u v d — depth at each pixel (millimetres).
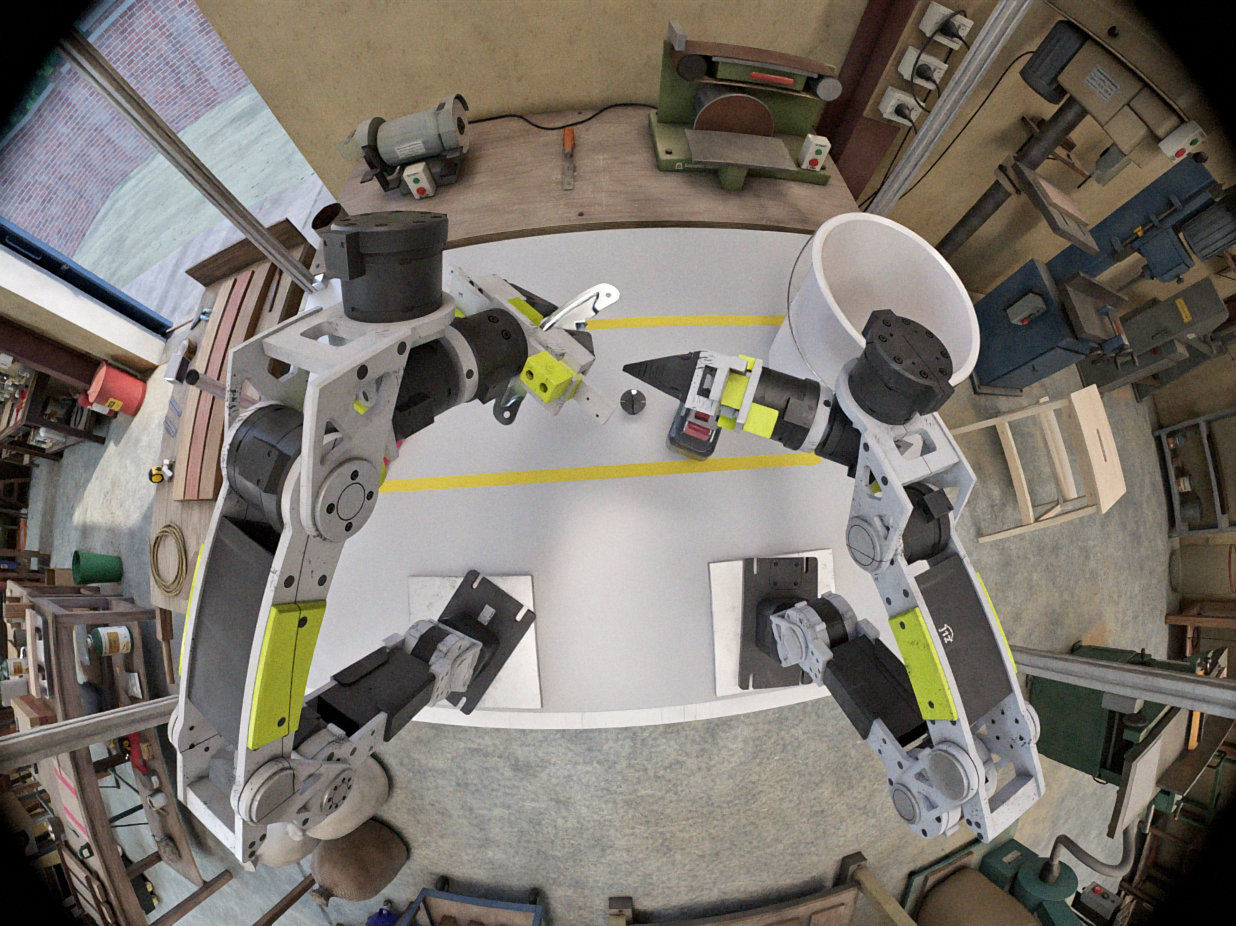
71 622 674
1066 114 337
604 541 598
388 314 167
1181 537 1238
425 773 1229
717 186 808
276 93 565
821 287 392
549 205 798
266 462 123
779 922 891
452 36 598
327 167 910
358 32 497
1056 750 890
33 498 1496
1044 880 549
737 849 1144
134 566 1382
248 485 134
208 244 1892
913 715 250
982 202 763
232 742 112
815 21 543
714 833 1168
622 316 674
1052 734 951
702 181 812
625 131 860
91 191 2369
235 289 993
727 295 682
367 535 602
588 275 693
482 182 824
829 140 947
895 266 475
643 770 1239
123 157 2483
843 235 449
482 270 702
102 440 1545
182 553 822
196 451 866
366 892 800
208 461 858
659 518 603
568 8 570
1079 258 795
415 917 1032
